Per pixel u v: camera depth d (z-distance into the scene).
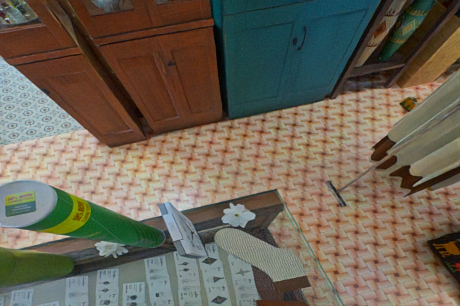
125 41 0.819
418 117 0.727
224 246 0.283
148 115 1.204
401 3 0.993
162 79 1.014
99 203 1.250
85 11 0.704
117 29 0.774
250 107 1.334
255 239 0.285
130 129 1.240
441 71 1.427
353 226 1.189
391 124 1.410
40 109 1.483
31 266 0.216
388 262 1.124
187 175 1.303
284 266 0.274
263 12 0.830
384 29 1.086
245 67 1.048
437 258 1.128
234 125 1.421
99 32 0.770
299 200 1.243
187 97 1.153
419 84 1.507
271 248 0.281
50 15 0.671
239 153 1.350
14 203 0.118
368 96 1.489
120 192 1.271
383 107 1.456
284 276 0.270
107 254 0.267
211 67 1.012
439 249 1.052
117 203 1.249
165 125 1.315
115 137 1.269
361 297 1.070
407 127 0.779
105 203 1.250
